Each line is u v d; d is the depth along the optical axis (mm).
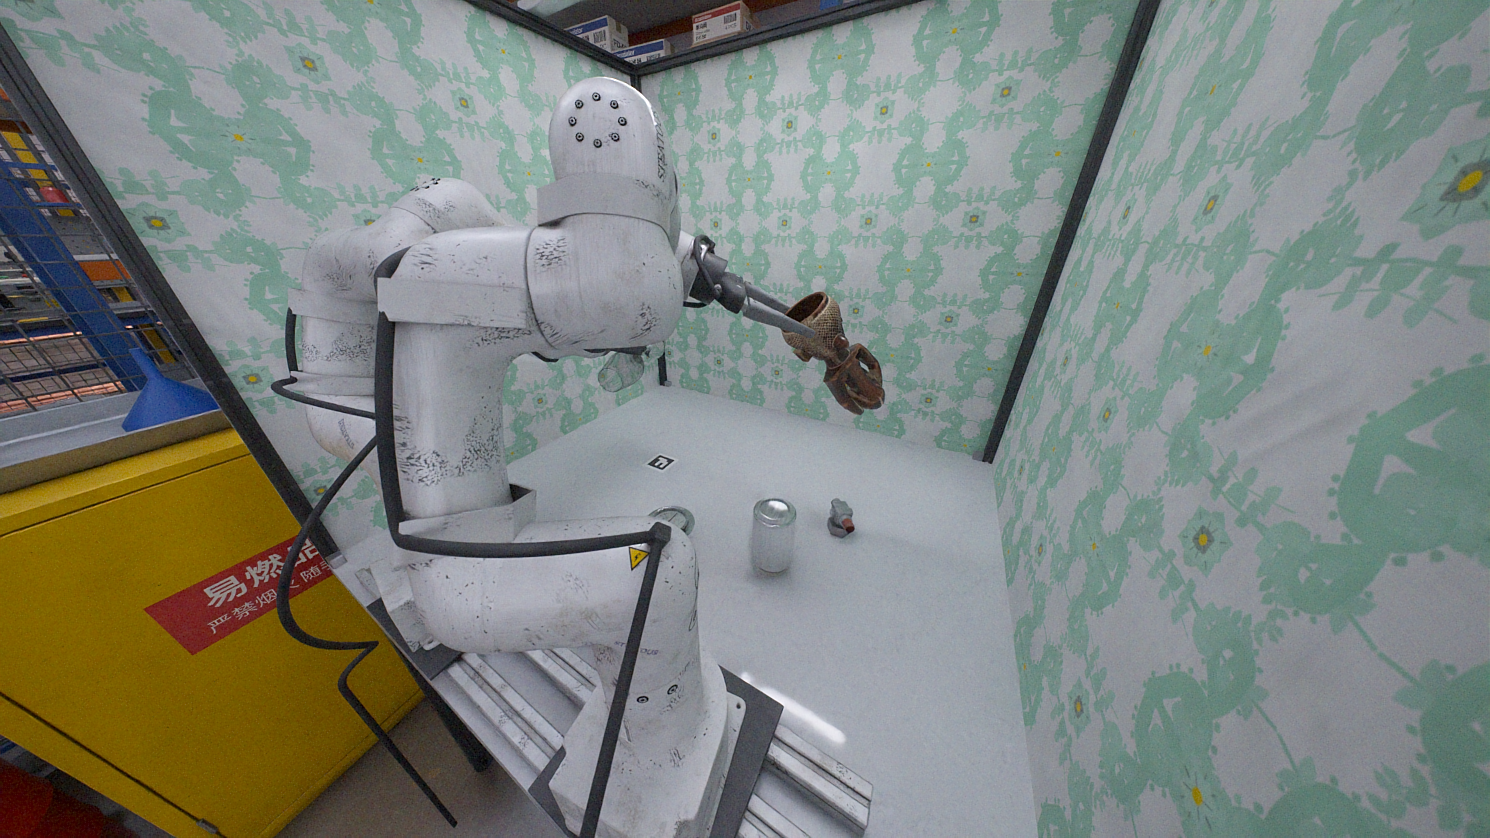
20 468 541
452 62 621
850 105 739
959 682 439
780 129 818
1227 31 334
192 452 637
